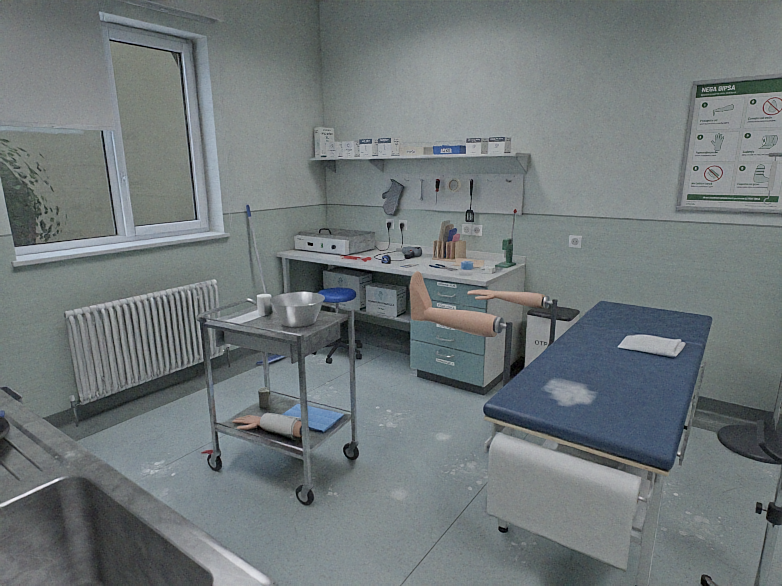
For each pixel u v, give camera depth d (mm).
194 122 3726
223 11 3625
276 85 4110
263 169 4122
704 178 2963
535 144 3514
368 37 4139
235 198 3937
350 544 2123
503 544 2115
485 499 2401
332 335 2496
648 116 3072
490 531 2191
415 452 2801
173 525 968
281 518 2285
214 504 2384
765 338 2953
